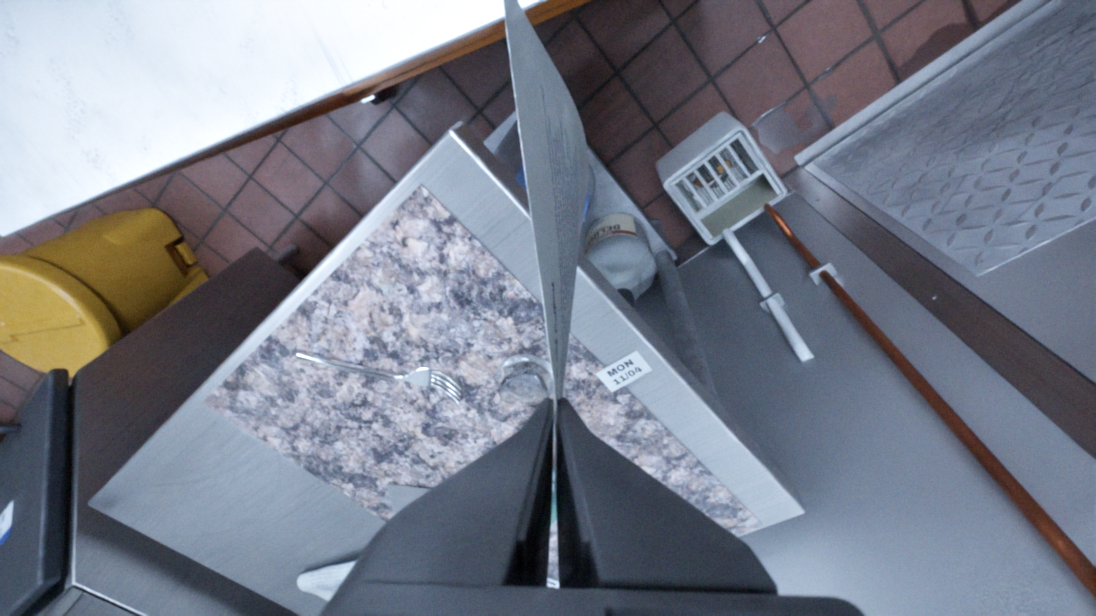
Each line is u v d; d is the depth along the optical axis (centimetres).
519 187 41.8
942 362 62.1
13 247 156.0
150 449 62.6
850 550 54.6
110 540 75.8
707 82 112.3
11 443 89.7
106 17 33.2
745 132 101.5
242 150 131.4
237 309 114.8
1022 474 48.8
